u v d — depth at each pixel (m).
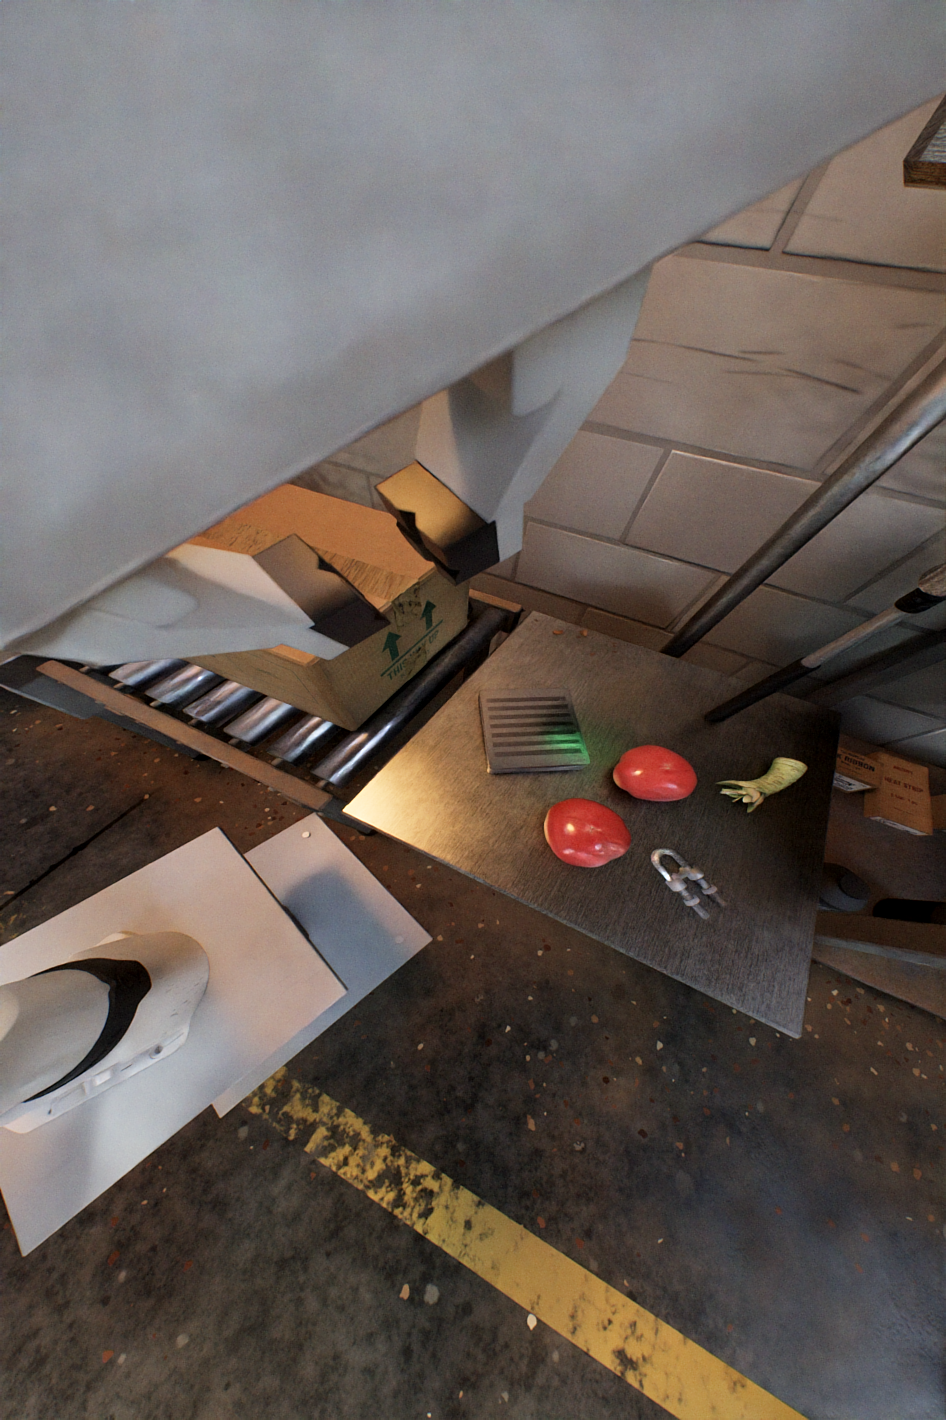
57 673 0.529
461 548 0.058
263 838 0.957
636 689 0.566
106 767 1.041
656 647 0.982
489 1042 0.755
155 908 0.518
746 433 0.546
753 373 0.492
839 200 0.368
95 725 1.115
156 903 0.521
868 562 0.617
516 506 0.055
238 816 0.985
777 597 0.732
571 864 0.387
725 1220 0.640
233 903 0.527
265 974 0.483
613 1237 0.623
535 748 0.465
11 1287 0.563
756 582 0.492
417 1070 0.725
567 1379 0.546
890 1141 0.707
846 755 0.791
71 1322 0.550
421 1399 0.531
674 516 0.684
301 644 0.059
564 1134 0.688
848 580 0.653
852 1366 0.566
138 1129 0.401
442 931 0.862
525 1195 0.643
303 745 0.485
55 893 0.861
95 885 0.875
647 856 0.423
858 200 0.364
